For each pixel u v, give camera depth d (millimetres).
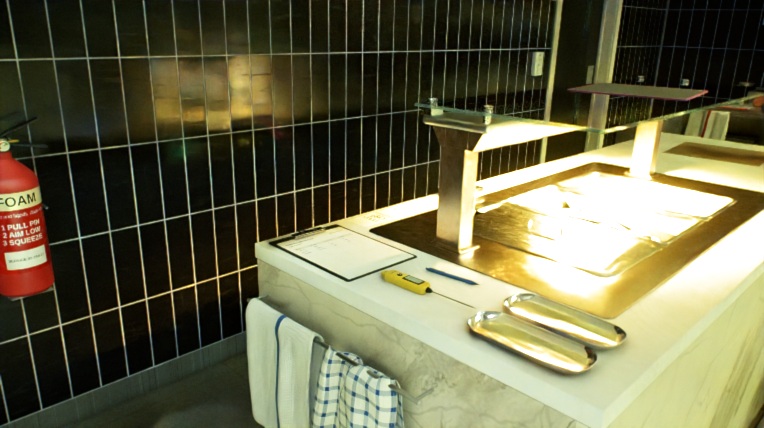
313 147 2688
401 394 1123
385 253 1451
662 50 5190
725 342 1476
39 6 1799
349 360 1224
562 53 4247
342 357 1238
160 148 2176
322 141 2717
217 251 2457
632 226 1794
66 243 2020
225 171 2393
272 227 2631
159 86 2119
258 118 2445
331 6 2572
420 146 3217
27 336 2002
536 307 1194
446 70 3220
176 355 2435
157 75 2105
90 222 2060
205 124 2282
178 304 2385
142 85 2075
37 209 1778
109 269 2148
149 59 2072
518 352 1013
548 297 1239
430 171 3329
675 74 5155
